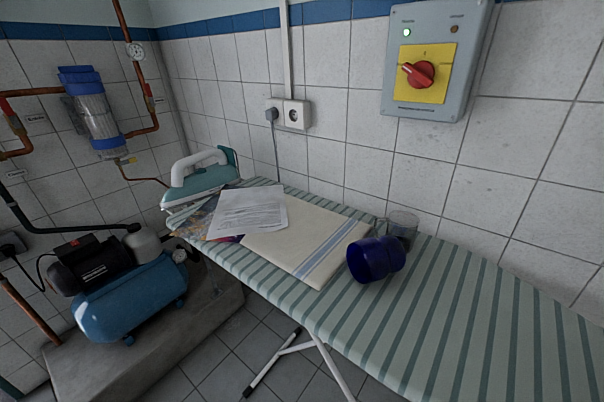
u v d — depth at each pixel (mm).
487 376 358
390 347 397
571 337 403
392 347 397
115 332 994
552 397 335
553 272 556
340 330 424
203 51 974
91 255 945
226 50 895
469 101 522
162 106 1226
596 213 473
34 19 846
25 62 852
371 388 1103
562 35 410
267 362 1209
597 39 390
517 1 426
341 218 697
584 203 478
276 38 747
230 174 916
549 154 481
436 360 379
